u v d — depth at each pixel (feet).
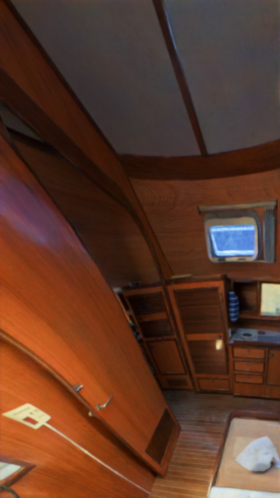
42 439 1.891
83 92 2.259
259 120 2.066
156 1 1.699
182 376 7.021
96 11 1.840
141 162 2.607
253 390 7.141
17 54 1.965
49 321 1.681
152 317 4.752
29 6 1.976
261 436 4.287
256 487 3.472
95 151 2.390
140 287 3.927
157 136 2.337
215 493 2.992
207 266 3.757
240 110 2.022
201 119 2.120
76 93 2.292
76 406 2.338
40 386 1.811
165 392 7.937
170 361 6.333
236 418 4.681
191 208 2.784
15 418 1.630
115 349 2.752
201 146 2.285
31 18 2.022
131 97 2.141
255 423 4.559
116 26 1.854
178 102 2.062
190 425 6.548
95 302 2.174
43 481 1.935
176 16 1.733
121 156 2.646
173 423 5.715
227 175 2.428
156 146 2.428
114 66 2.022
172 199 2.767
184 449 5.853
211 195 2.609
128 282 4.308
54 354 1.727
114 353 2.745
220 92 1.953
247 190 2.482
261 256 3.292
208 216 2.799
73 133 2.214
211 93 1.967
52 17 1.962
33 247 1.658
